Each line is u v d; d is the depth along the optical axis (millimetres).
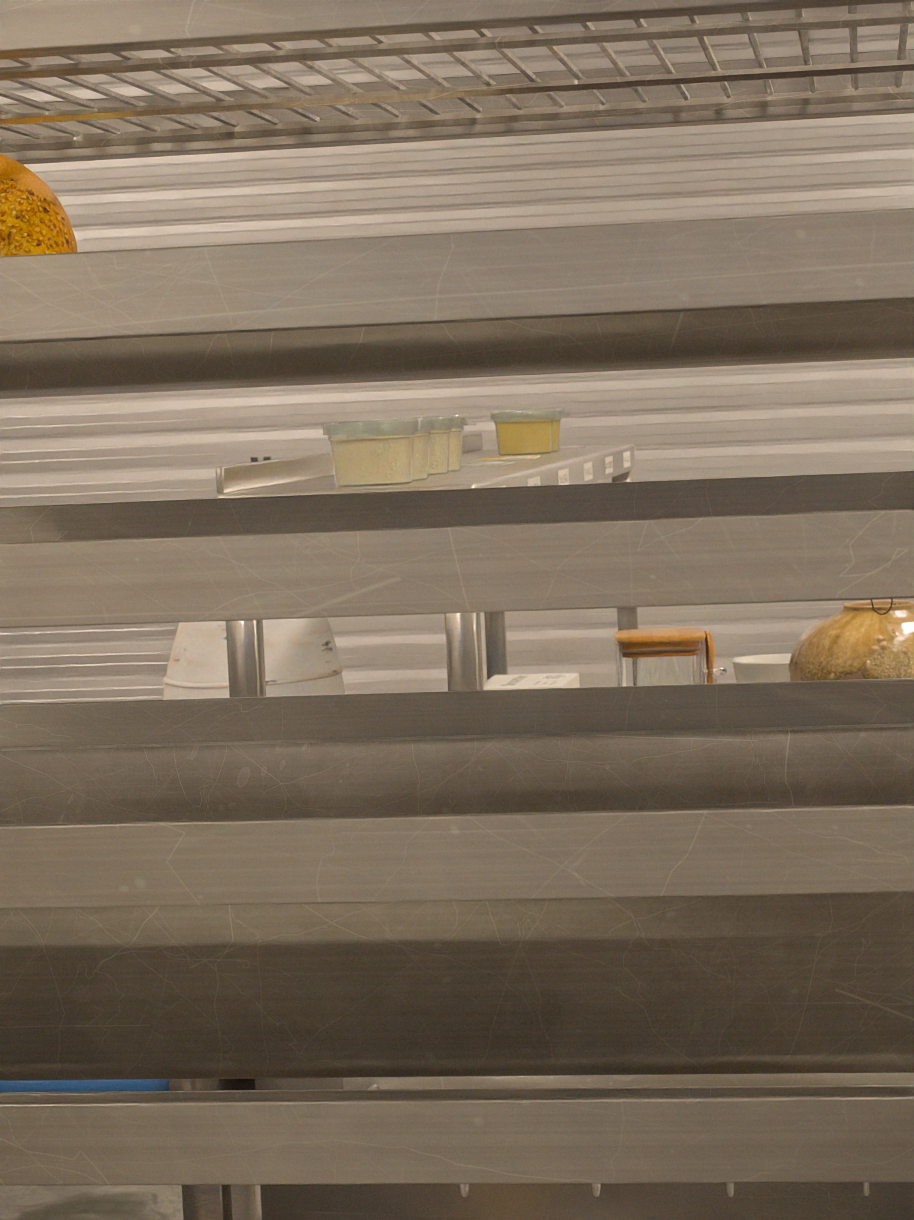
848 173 6022
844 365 6059
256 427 6253
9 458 6333
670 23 6049
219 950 816
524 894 780
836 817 766
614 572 769
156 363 808
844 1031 796
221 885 792
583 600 771
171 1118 800
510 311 768
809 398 6072
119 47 783
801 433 6080
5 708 1143
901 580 758
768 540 763
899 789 1076
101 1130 803
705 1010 800
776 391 6080
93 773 1124
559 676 3913
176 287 780
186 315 780
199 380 812
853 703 1095
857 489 1088
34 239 872
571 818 776
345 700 1123
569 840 777
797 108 1066
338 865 787
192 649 3903
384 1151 792
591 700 1109
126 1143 802
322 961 812
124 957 820
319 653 3918
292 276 775
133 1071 830
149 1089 2558
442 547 775
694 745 1089
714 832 771
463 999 809
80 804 1124
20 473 6339
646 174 6081
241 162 6204
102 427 6297
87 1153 804
